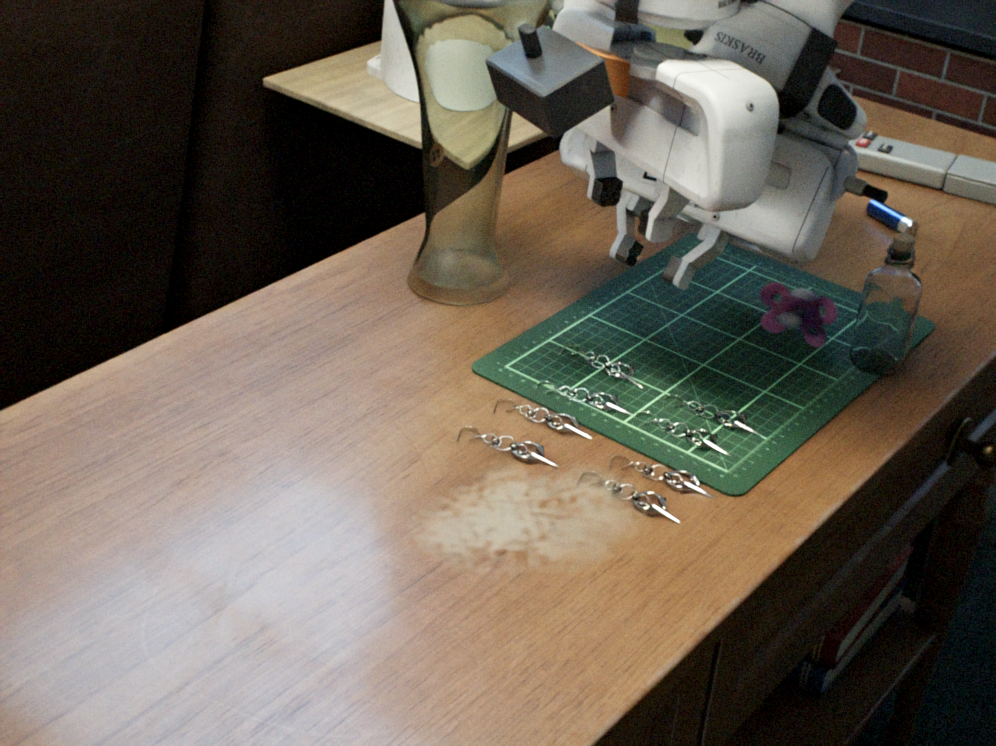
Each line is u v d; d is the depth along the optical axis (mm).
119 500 852
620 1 834
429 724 716
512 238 1173
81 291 1399
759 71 959
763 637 924
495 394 974
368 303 1068
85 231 1349
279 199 1568
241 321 1036
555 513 867
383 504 864
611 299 1091
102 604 775
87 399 940
